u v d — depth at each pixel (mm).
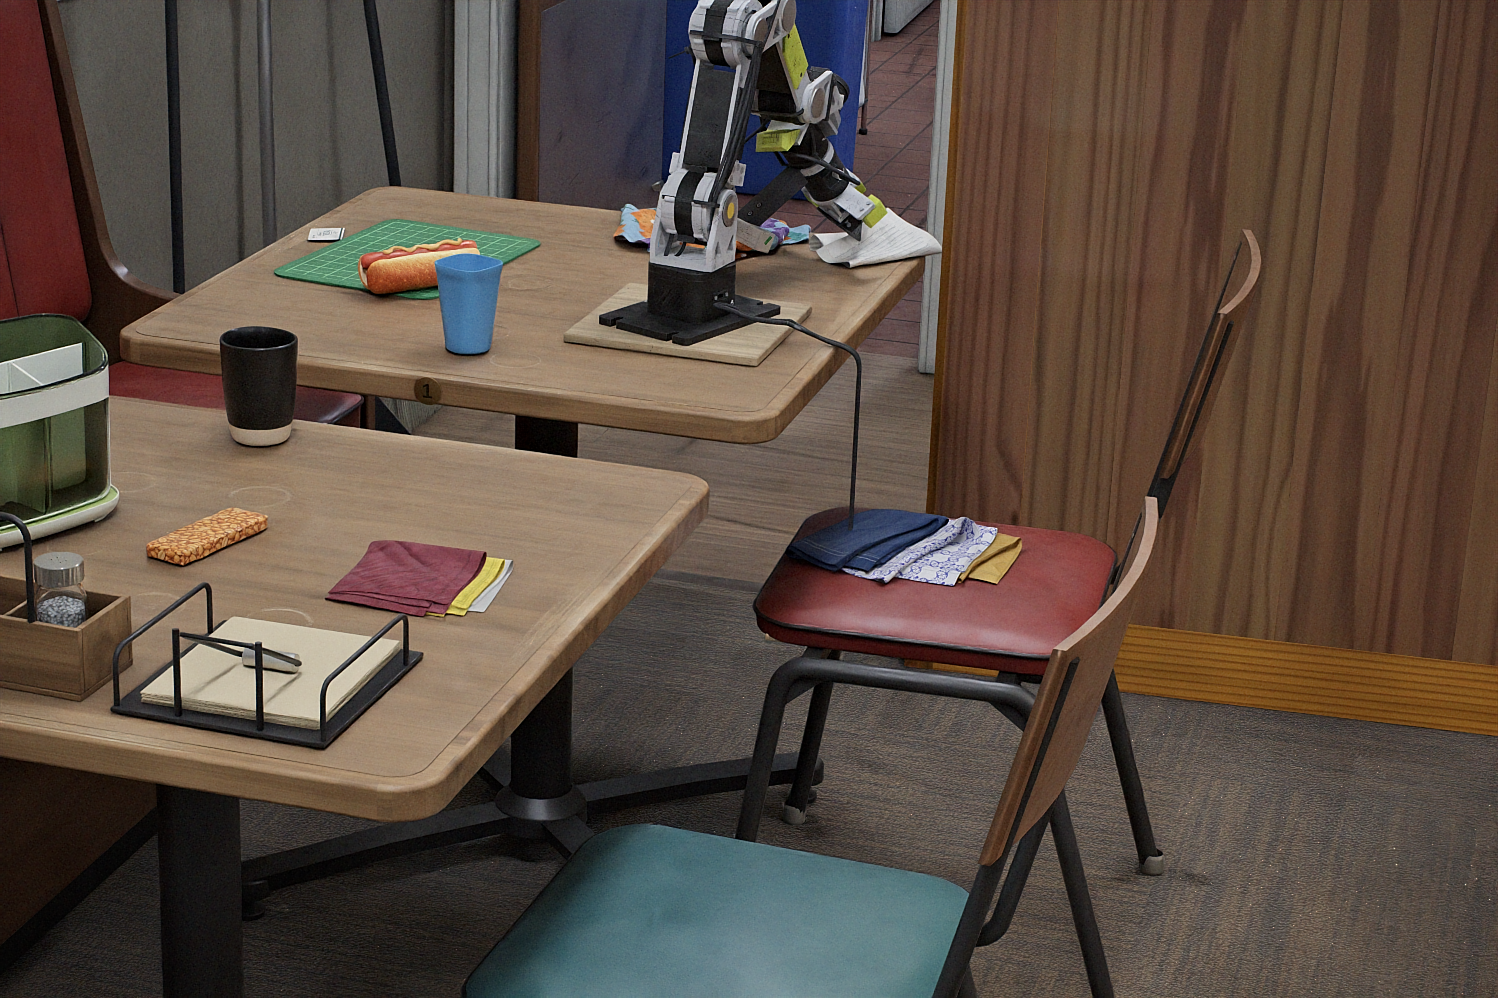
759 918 2567
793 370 3179
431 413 5297
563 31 5893
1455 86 3866
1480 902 3687
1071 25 3943
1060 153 4007
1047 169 4018
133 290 4069
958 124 4022
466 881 3630
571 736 3653
